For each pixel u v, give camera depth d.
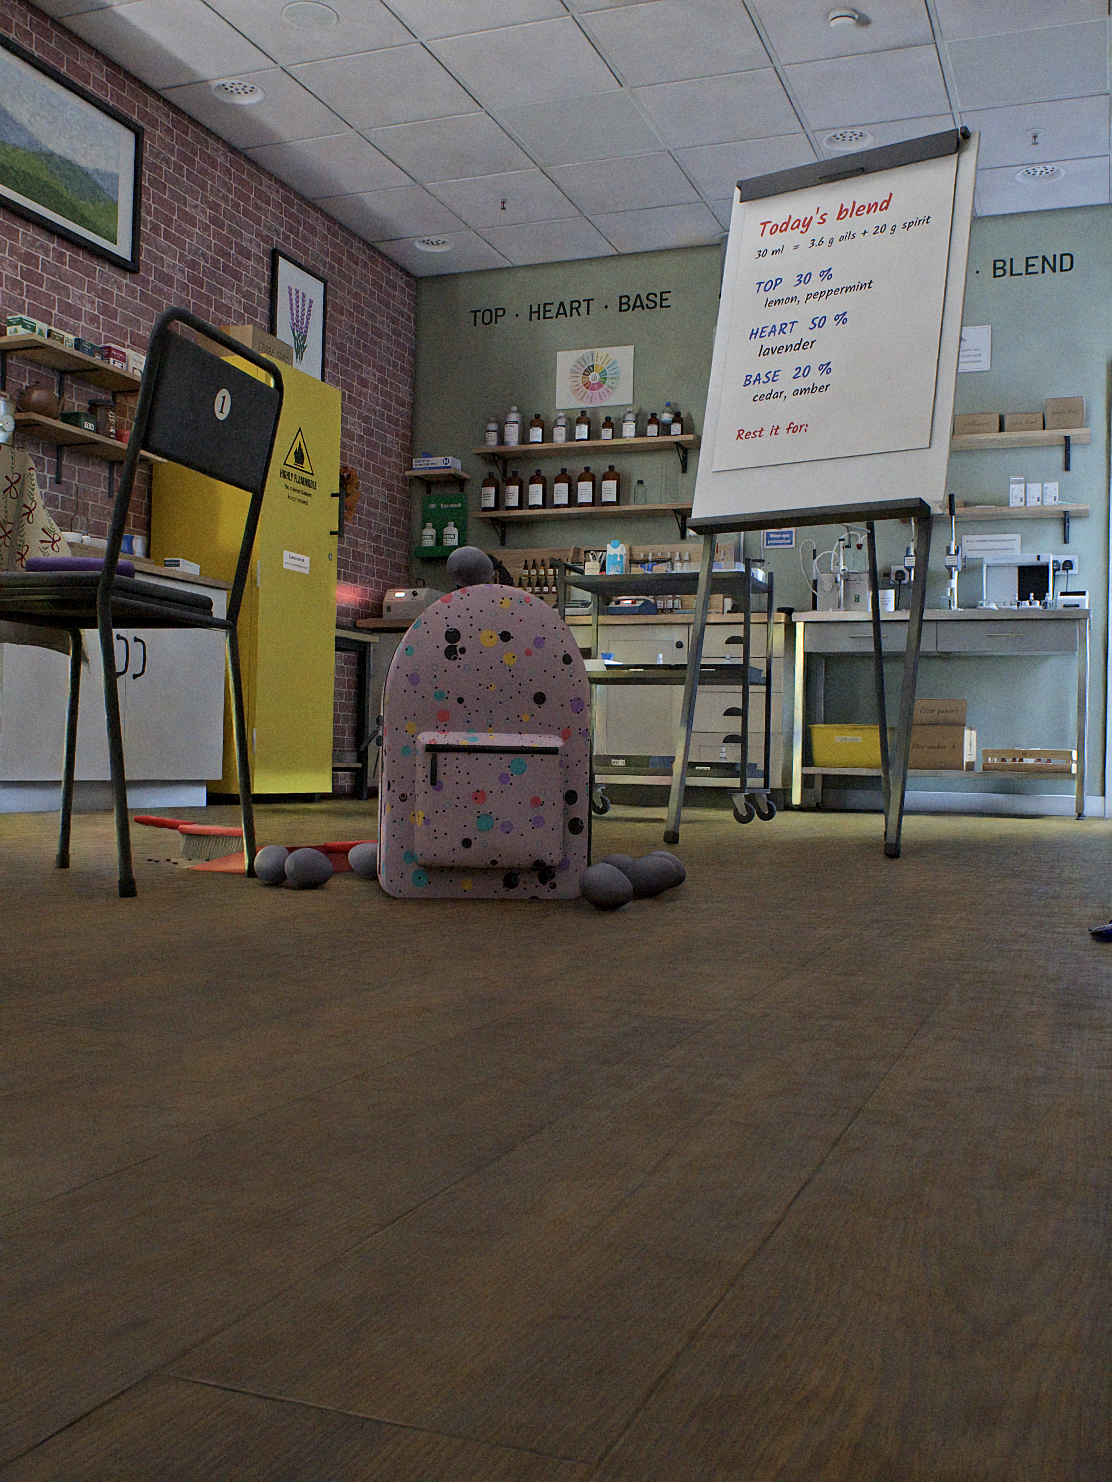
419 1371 0.459
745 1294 0.533
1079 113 5.712
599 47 5.306
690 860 2.971
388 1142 0.735
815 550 6.870
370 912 1.830
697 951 1.521
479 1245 0.581
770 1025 1.094
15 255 5.016
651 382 7.423
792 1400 0.444
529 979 1.299
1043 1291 0.541
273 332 6.547
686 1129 0.775
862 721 7.009
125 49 5.371
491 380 7.750
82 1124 0.754
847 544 7.048
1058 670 6.684
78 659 2.396
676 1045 1.008
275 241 6.581
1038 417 6.540
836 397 3.537
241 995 1.174
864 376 3.504
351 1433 0.415
